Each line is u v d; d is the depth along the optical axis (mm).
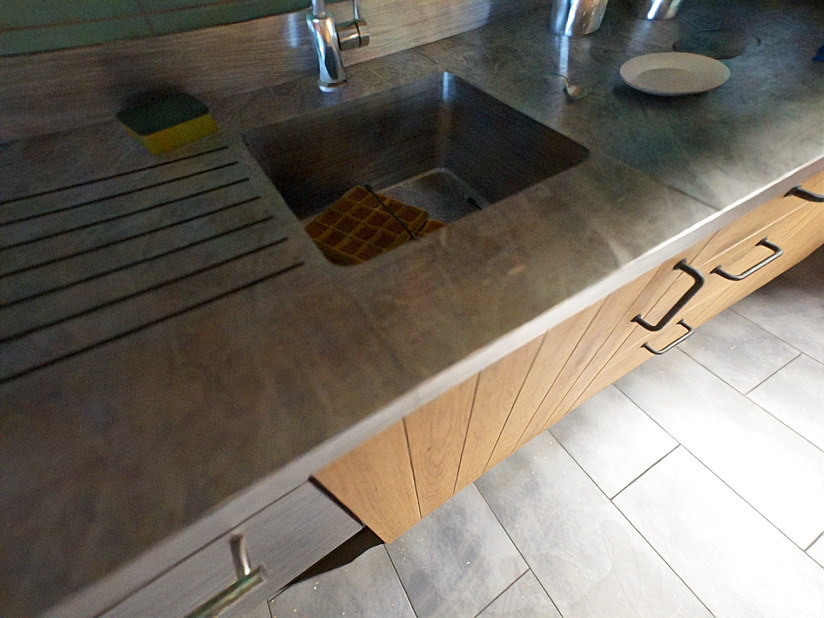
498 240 371
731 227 533
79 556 222
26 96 493
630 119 500
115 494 241
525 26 725
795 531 990
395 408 279
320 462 271
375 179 701
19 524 234
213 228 399
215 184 449
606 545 974
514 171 597
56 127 523
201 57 547
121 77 520
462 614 901
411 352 294
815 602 911
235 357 298
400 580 943
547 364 533
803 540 979
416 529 1006
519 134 554
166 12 507
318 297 334
